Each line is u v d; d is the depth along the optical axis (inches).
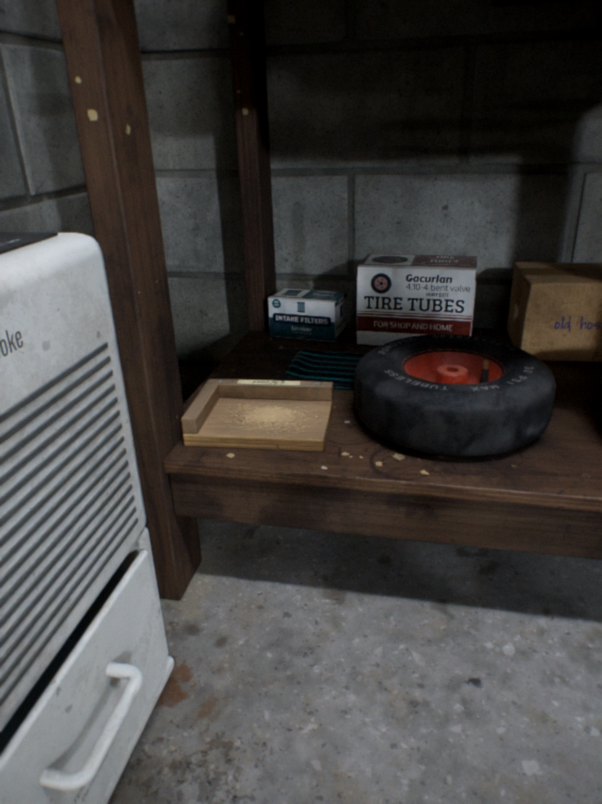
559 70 40.56
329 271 49.34
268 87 44.62
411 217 46.31
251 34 39.30
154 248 27.73
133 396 28.45
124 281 26.10
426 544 37.24
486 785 23.93
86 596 19.92
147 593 24.24
